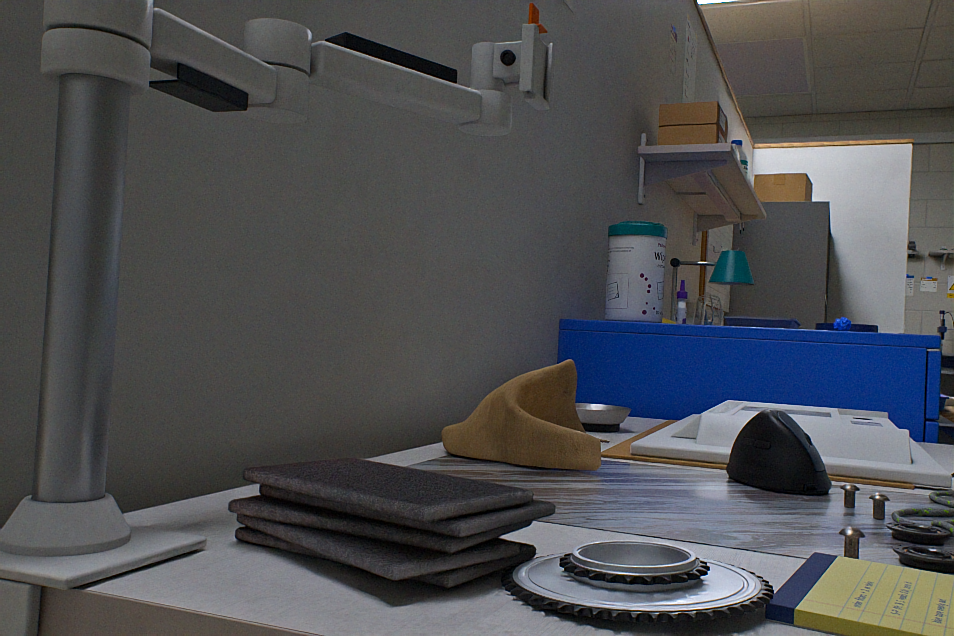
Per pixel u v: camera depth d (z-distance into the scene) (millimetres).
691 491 750
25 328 545
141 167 628
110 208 449
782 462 771
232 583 419
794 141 6881
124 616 389
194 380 688
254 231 750
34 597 401
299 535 456
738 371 1464
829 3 4709
